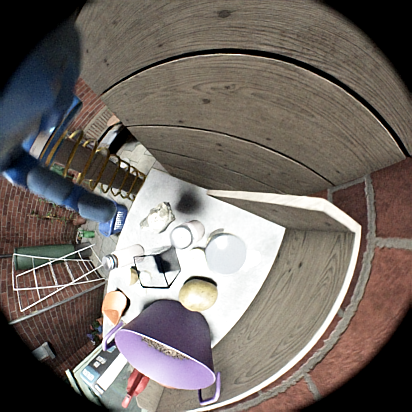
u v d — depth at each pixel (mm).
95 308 735
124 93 104
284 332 55
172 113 143
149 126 200
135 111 153
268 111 83
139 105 134
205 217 233
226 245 134
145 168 1403
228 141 168
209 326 157
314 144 81
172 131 197
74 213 1218
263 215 186
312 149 89
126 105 136
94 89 82
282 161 144
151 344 96
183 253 219
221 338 139
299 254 125
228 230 207
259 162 181
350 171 64
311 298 61
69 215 1109
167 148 288
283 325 65
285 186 203
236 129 133
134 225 253
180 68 62
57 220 795
